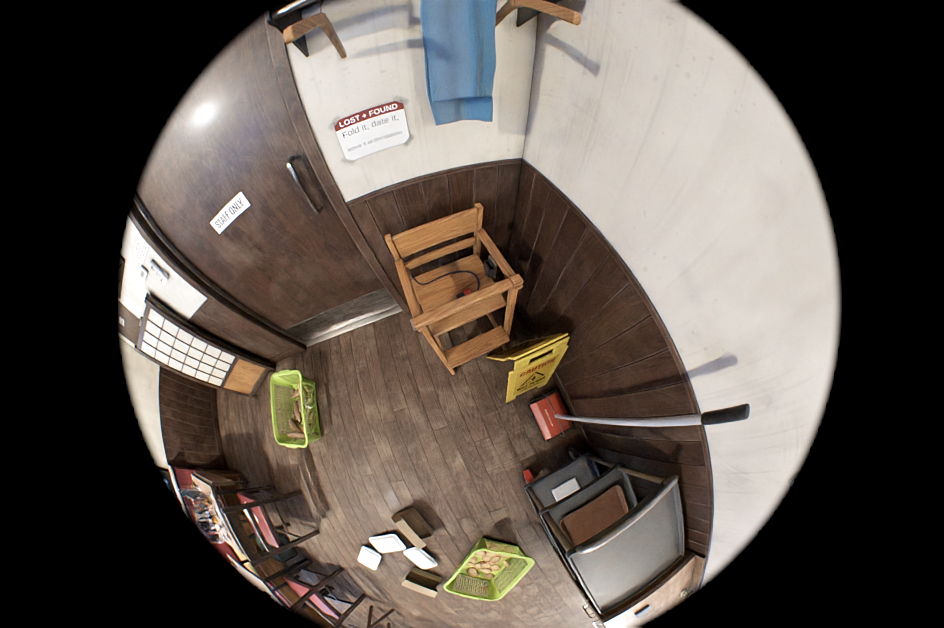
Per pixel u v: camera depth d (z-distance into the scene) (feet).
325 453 3.032
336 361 4.049
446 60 0.661
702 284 0.858
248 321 2.355
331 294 3.355
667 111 0.534
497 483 3.013
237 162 0.793
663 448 1.310
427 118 1.524
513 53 1.024
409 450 3.292
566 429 3.318
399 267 2.455
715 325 0.794
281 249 2.068
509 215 3.261
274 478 2.308
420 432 3.477
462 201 2.688
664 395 1.346
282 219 1.756
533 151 2.070
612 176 1.285
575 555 0.734
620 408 2.062
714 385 0.797
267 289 2.400
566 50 0.762
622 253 1.540
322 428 3.302
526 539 2.306
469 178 2.394
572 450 3.056
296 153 1.252
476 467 3.177
